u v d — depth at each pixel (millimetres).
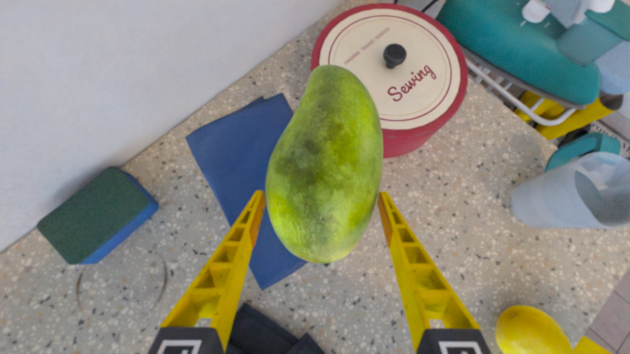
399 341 309
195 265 322
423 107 312
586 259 343
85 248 292
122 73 266
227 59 352
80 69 238
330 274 326
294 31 408
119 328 302
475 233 346
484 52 445
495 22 412
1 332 298
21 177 273
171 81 314
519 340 269
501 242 344
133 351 296
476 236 345
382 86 317
